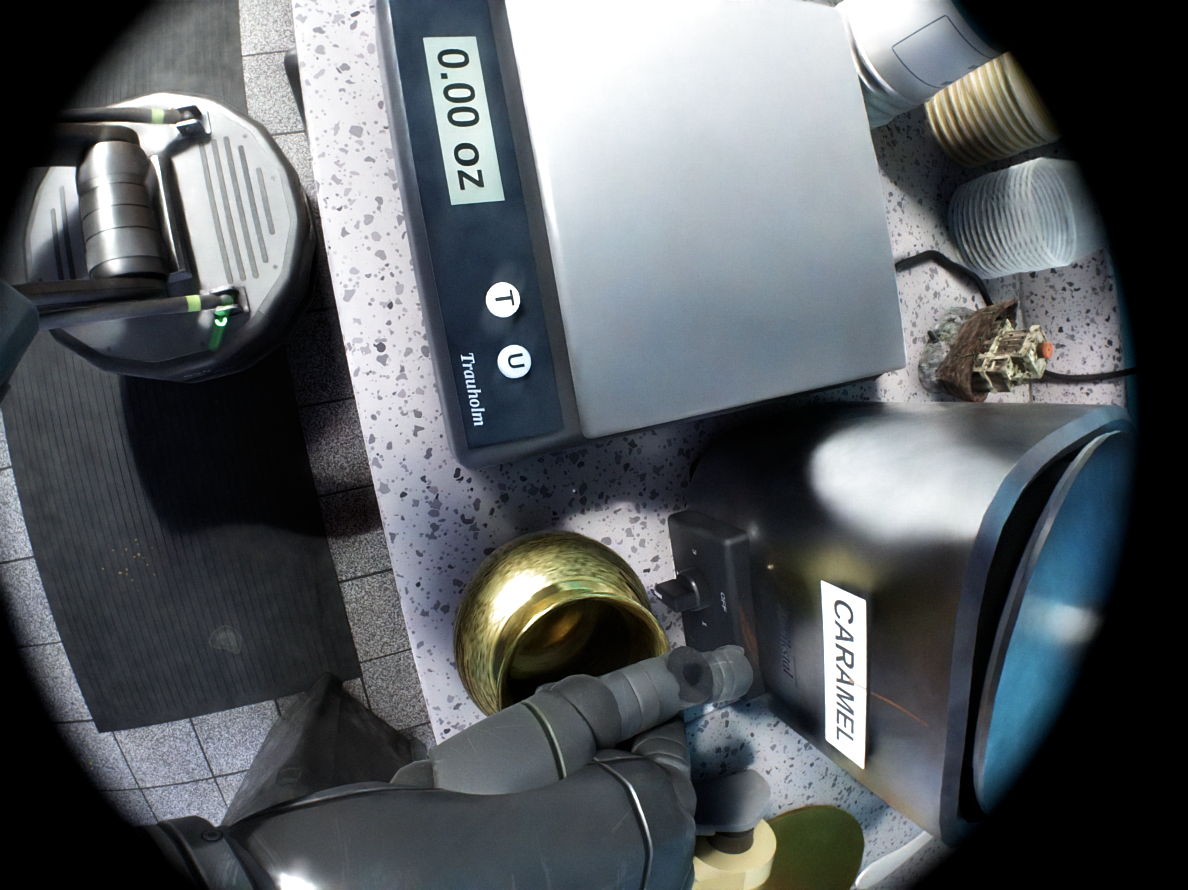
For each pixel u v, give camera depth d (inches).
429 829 3.44
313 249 37.42
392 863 3.13
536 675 12.31
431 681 12.06
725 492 11.51
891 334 11.83
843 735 8.38
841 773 16.28
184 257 30.86
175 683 40.91
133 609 39.76
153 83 38.07
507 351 9.55
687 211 10.07
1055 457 6.60
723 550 10.48
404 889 3.04
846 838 16.44
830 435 10.17
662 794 4.36
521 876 3.45
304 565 43.96
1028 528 6.79
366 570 45.61
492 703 9.63
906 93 12.87
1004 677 5.87
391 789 3.76
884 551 7.44
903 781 7.23
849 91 11.25
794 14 10.73
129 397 39.20
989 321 14.81
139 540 39.84
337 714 39.42
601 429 9.74
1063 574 6.06
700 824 12.84
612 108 9.53
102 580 38.95
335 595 44.81
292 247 33.73
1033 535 6.19
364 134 11.08
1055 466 7.55
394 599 46.43
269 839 3.11
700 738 14.40
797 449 10.38
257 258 33.07
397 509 11.68
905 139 15.86
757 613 10.50
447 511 12.01
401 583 11.78
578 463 12.91
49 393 37.15
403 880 3.08
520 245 9.71
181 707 41.06
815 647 8.89
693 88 10.01
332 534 44.64
